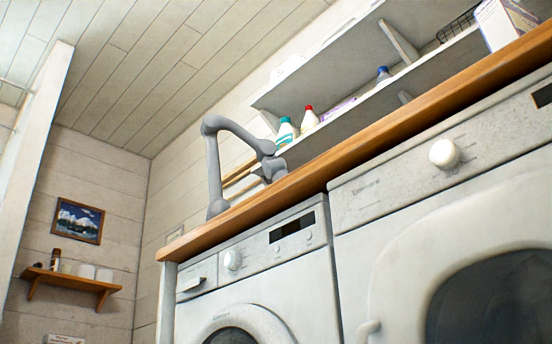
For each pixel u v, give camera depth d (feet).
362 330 2.027
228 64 8.678
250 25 7.851
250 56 8.521
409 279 2.078
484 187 2.091
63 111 9.608
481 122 2.203
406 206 2.426
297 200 3.297
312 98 6.411
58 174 9.489
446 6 5.026
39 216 8.795
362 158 2.827
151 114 9.901
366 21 5.203
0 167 8.190
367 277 2.449
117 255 9.706
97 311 8.736
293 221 3.162
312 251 2.964
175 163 10.262
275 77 6.681
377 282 2.217
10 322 7.548
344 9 7.204
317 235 2.936
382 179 2.588
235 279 3.466
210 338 3.286
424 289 1.998
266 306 3.100
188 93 9.359
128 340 9.033
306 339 2.715
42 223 8.780
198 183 9.054
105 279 8.752
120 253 9.780
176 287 3.955
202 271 3.867
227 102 9.277
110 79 8.834
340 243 2.689
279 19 7.764
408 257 2.126
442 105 2.384
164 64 8.572
